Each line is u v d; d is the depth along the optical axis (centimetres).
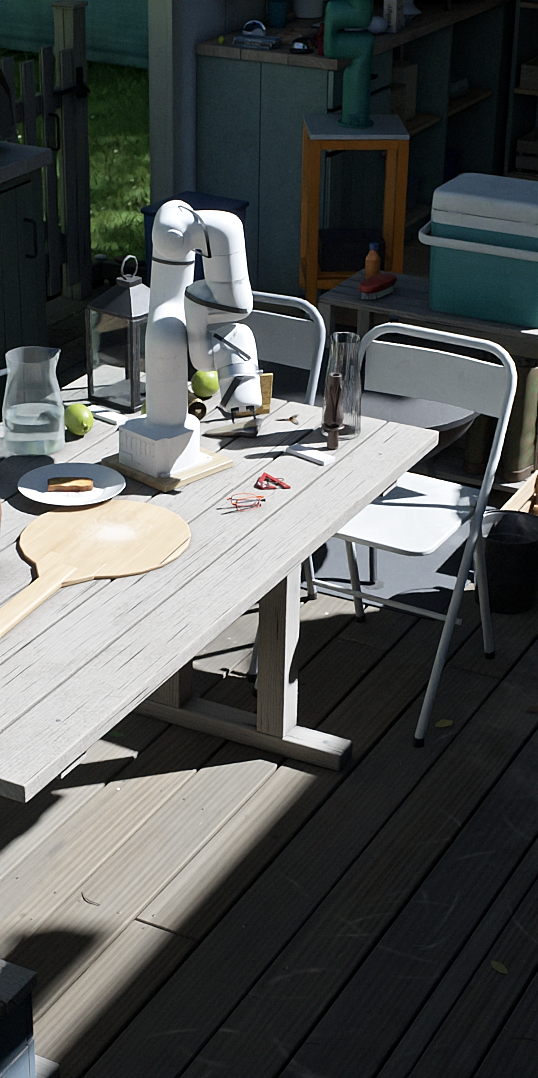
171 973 334.0
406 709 420.0
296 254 675.8
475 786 389.7
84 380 396.5
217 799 384.0
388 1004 326.0
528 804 383.8
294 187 665.4
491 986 330.9
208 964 335.5
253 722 403.3
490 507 517.4
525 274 494.2
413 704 420.1
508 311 501.0
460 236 498.6
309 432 372.2
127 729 408.7
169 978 333.7
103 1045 315.5
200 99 669.4
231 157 672.7
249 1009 324.4
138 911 350.0
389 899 353.7
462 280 503.7
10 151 538.0
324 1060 312.8
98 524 328.7
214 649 442.3
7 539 324.5
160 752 400.2
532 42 799.3
